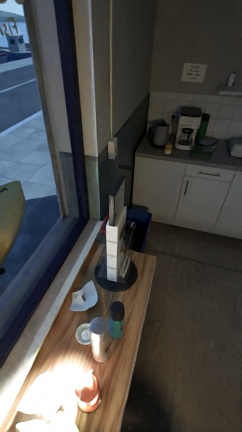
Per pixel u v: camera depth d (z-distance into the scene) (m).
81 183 1.442
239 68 2.113
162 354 1.749
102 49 1.118
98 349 0.937
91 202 1.584
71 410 0.909
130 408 1.509
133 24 1.505
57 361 1.038
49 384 0.961
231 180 2.199
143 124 2.552
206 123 2.338
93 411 0.897
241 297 2.102
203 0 1.917
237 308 2.023
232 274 2.289
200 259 2.431
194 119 2.134
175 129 2.488
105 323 0.892
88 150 1.341
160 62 2.271
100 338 0.873
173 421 1.460
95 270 1.394
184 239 2.649
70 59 1.026
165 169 2.340
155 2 1.965
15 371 0.956
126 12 1.335
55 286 1.256
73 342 1.099
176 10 2.005
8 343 1.010
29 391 0.943
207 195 2.372
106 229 1.073
